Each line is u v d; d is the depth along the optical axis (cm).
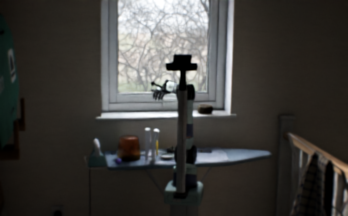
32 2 377.9
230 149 408.9
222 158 385.7
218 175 425.9
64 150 399.9
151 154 387.5
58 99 392.7
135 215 418.9
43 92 389.9
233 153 398.8
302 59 422.2
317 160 246.6
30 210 403.0
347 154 443.6
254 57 414.7
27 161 396.3
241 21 407.9
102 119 397.6
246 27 409.4
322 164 236.3
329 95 431.6
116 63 413.1
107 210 414.0
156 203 420.4
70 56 389.0
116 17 407.2
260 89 420.0
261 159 395.1
